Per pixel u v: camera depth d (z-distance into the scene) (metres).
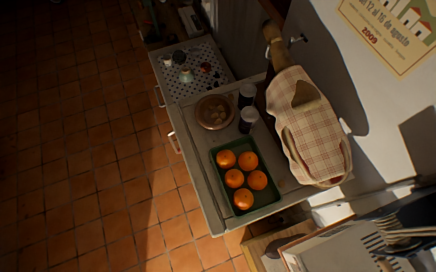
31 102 2.725
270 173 0.778
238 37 1.500
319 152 0.703
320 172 0.703
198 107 0.897
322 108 0.710
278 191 0.751
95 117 2.612
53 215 2.151
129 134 2.507
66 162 2.381
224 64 1.788
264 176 0.761
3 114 2.660
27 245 2.045
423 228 0.437
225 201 0.789
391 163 0.698
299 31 0.894
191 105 0.965
